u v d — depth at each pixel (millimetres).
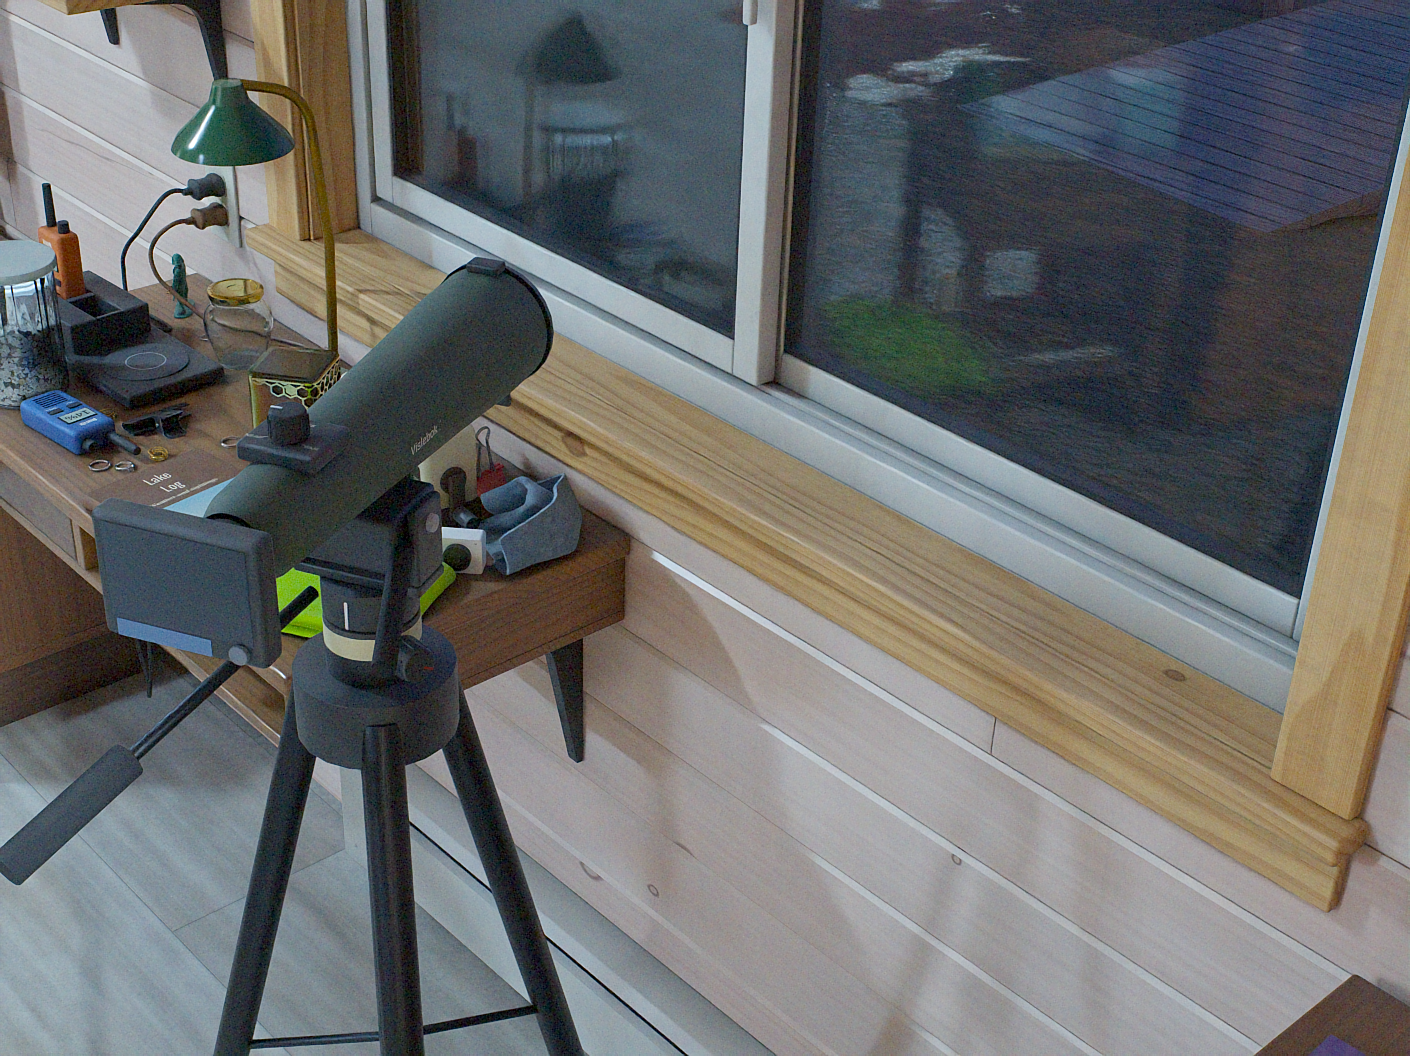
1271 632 1617
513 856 1486
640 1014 2259
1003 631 1683
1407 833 1453
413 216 2353
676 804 2183
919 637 1768
